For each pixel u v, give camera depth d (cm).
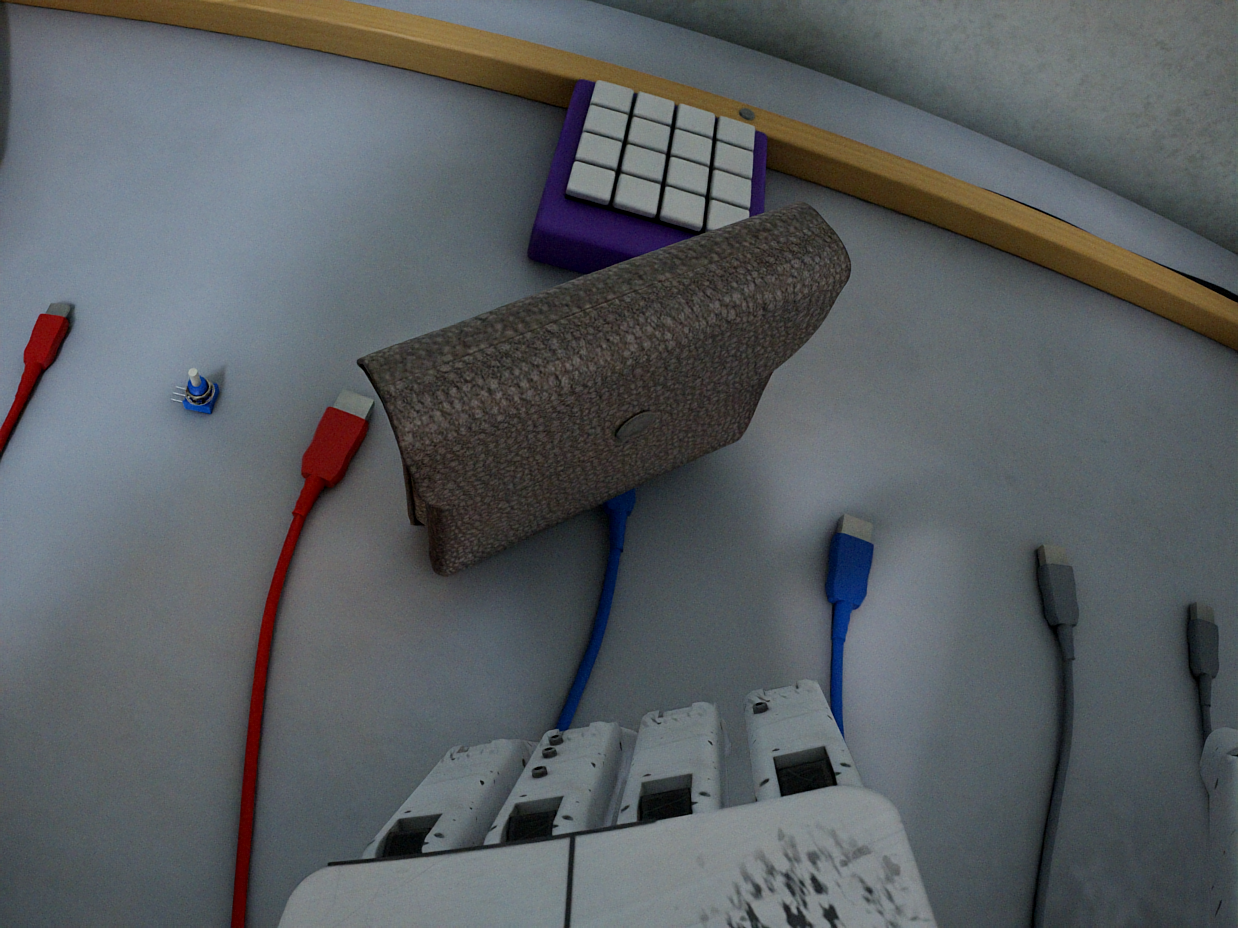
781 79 43.1
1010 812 26.8
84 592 23.3
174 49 34.6
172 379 27.2
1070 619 30.3
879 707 27.6
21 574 22.9
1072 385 37.4
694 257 20.2
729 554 29.0
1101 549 33.2
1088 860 26.5
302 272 30.4
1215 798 10.6
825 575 29.5
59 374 26.2
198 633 23.7
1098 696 29.8
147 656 22.9
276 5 34.5
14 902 18.6
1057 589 30.7
